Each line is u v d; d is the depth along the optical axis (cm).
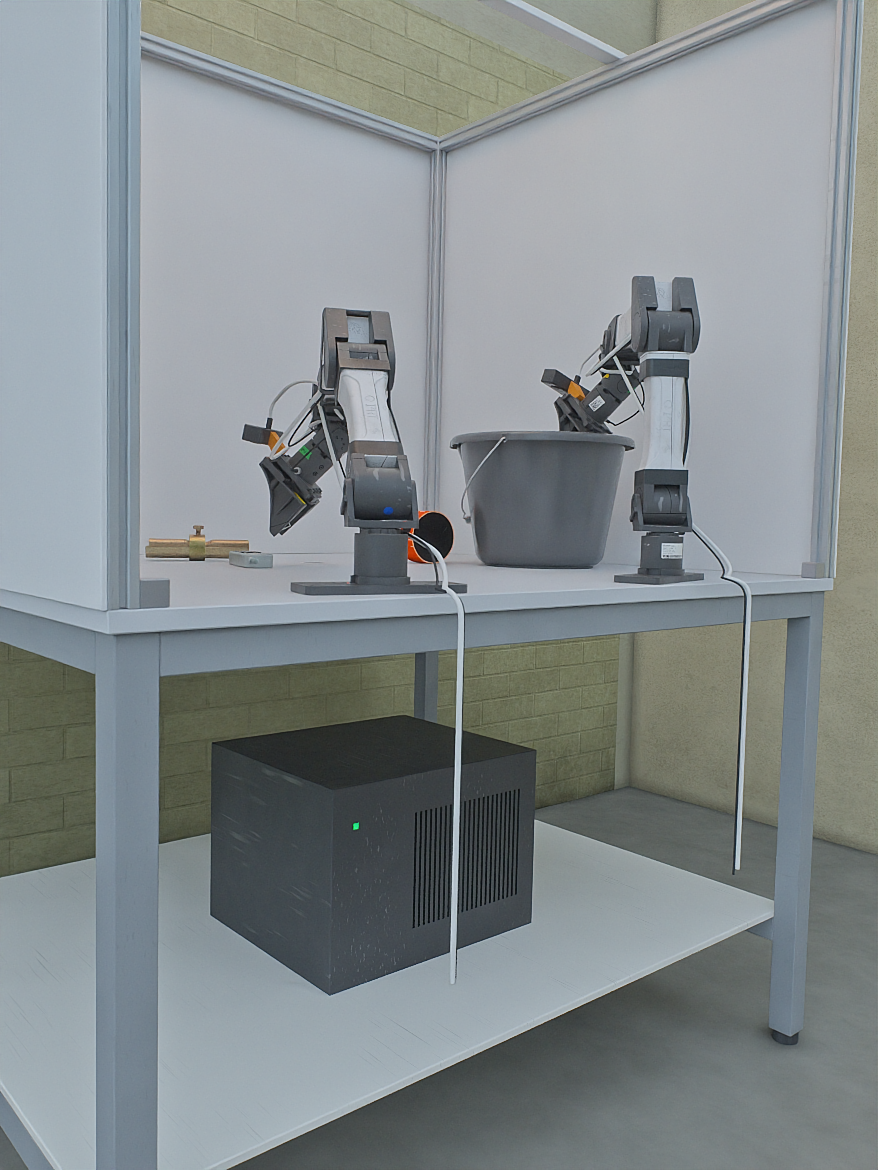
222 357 209.2
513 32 282.2
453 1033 129.6
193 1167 101.9
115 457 85.1
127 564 86.5
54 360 92.0
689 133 188.8
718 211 184.4
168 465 202.8
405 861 146.4
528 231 221.7
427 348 245.0
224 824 161.1
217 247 206.8
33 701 205.8
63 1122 108.9
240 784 156.7
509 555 177.7
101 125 82.4
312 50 239.4
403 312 240.1
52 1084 116.1
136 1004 90.8
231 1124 109.2
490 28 276.4
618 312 202.9
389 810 143.8
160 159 197.5
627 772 339.5
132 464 86.1
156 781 90.6
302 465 158.7
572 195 211.6
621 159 201.3
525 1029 132.7
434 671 247.1
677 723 324.5
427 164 241.9
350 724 180.3
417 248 241.6
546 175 217.1
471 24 271.8
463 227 238.1
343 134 225.4
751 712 303.5
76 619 91.1
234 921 159.3
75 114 86.5
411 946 148.3
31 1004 134.7
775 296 176.0
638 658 336.0
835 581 281.8
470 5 271.1
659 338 145.9
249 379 213.8
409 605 107.7
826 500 166.5
